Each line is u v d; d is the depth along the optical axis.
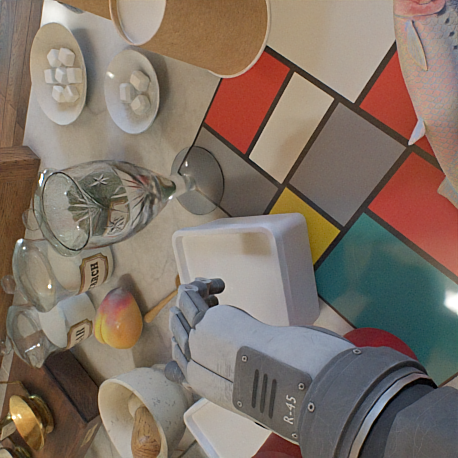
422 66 0.250
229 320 0.199
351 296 0.359
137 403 0.511
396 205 0.316
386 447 0.129
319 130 0.337
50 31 0.490
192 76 0.401
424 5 0.240
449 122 0.256
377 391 0.142
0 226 0.644
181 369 0.238
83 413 0.624
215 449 0.432
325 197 0.349
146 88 0.429
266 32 0.338
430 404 0.131
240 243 0.336
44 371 0.642
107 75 0.446
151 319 0.528
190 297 0.233
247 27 0.321
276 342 0.183
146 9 0.281
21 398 0.638
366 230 0.335
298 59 0.332
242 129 0.381
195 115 0.411
